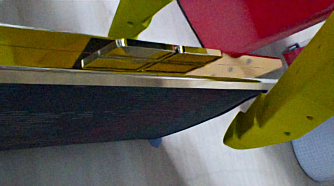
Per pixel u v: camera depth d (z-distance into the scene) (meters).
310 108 0.129
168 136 0.211
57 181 0.165
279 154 0.272
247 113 0.153
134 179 0.190
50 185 0.162
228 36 0.238
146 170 0.196
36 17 0.179
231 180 0.233
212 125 0.236
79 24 0.193
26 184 0.156
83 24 0.195
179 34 0.239
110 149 0.185
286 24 0.220
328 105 0.126
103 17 0.204
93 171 0.177
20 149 0.159
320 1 0.208
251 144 0.148
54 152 0.167
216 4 0.234
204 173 0.221
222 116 0.244
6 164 0.154
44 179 0.162
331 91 0.122
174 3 0.243
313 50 0.127
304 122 0.133
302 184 0.279
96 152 0.180
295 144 0.282
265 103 0.147
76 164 0.172
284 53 0.264
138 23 0.126
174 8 0.242
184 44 0.239
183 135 0.218
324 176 0.282
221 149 0.235
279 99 0.136
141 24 0.126
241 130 0.150
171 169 0.206
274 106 0.137
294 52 0.260
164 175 0.202
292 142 0.284
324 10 0.208
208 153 0.227
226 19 0.234
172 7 0.241
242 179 0.240
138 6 0.122
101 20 0.203
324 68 0.116
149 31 0.223
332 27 0.122
